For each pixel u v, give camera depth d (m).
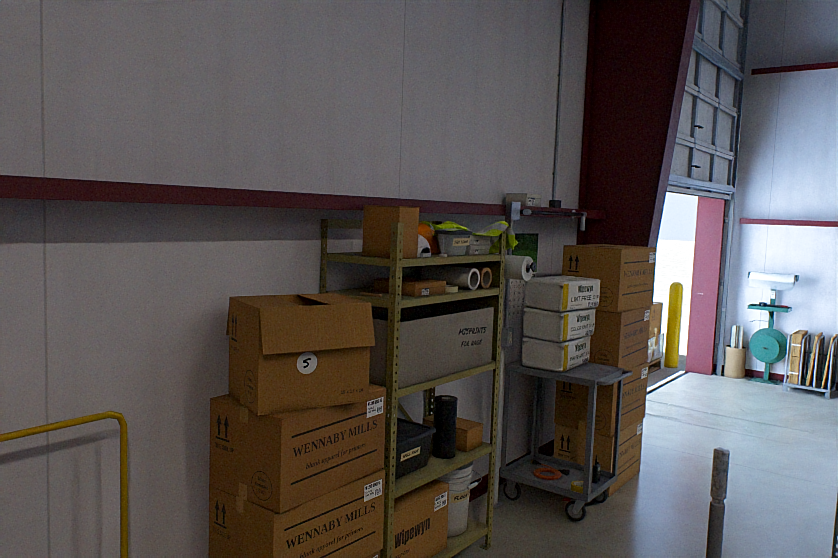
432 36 3.826
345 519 2.863
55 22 2.249
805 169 7.948
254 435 2.618
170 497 2.745
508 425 4.892
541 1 4.753
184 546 2.817
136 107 2.494
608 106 5.388
